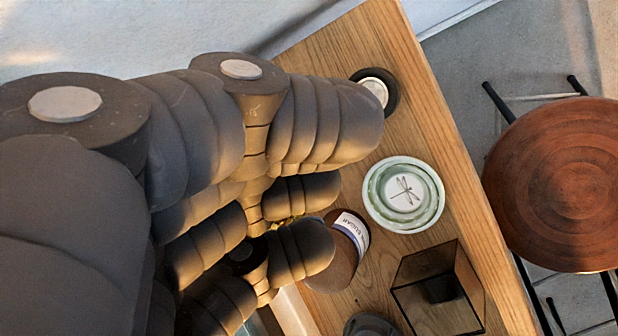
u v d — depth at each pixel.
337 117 0.068
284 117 0.064
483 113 1.319
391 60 0.420
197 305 0.113
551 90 1.211
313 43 0.451
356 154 0.073
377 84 0.397
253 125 0.062
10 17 0.199
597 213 0.618
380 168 0.443
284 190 0.117
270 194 0.117
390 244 0.482
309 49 0.455
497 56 1.250
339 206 0.498
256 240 0.132
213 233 0.105
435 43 1.320
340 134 0.069
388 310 0.511
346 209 0.491
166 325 0.086
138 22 0.284
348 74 0.444
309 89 0.067
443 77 1.341
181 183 0.052
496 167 0.665
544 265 0.675
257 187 0.099
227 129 0.056
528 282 1.160
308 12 0.467
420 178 0.434
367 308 0.524
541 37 1.181
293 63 0.468
